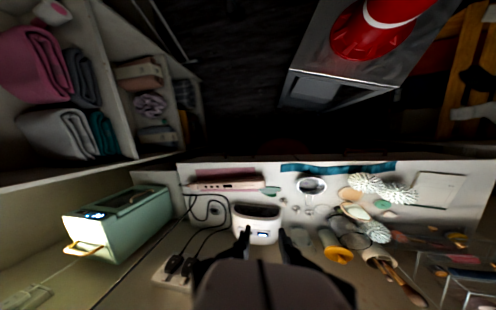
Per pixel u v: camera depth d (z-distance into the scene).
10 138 0.456
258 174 0.447
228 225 0.532
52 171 0.402
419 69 0.661
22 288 0.374
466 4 0.681
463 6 0.733
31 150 0.494
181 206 0.623
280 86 1.018
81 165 0.484
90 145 0.449
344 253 0.360
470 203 0.346
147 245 0.502
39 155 0.461
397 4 0.240
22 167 0.475
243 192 0.477
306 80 0.705
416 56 0.347
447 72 0.696
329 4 0.354
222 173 0.471
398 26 0.284
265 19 0.928
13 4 0.434
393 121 0.787
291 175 0.424
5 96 0.451
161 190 0.557
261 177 0.421
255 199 0.475
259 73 1.024
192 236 0.493
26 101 0.442
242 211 0.493
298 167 0.412
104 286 0.367
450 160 0.331
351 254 0.357
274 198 0.458
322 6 0.358
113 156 0.532
